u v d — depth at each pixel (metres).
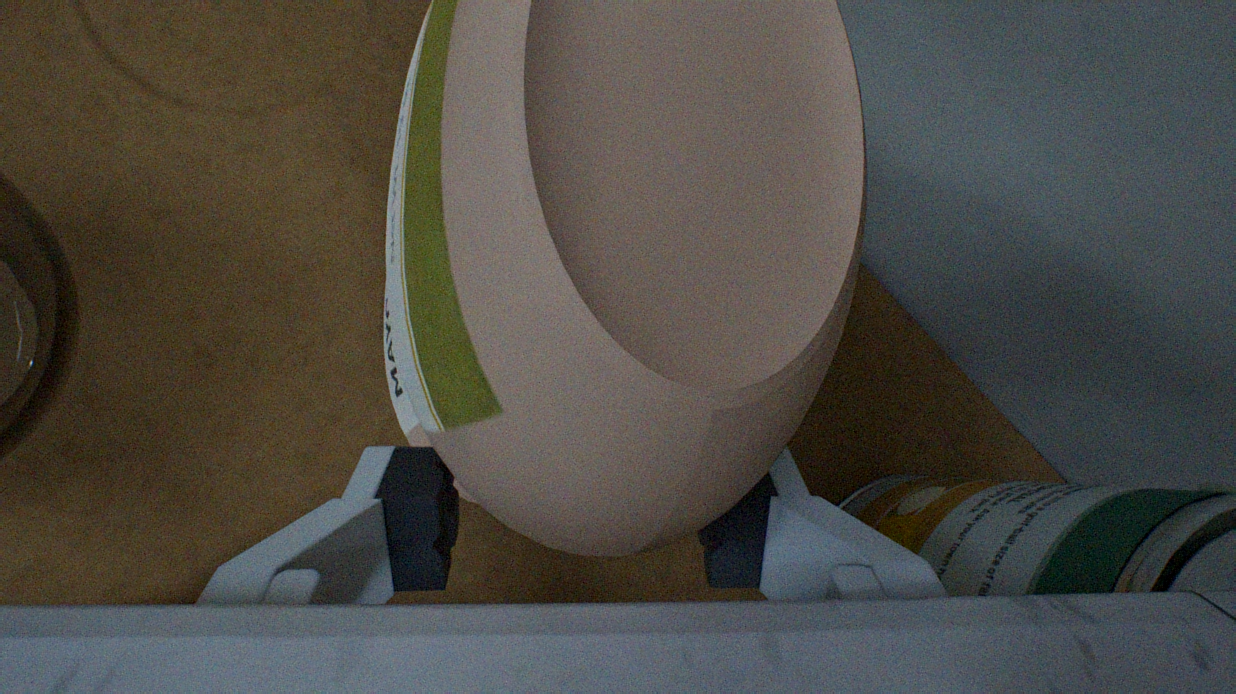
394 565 0.118
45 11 0.220
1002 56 0.197
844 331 0.293
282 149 0.236
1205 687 0.072
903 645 0.076
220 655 0.074
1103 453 0.291
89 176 0.218
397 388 0.167
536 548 0.244
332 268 0.236
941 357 0.306
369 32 0.250
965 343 0.298
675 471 0.079
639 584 0.253
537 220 0.072
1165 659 0.075
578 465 0.080
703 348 0.077
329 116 0.242
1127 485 0.295
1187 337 0.224
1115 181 0.202
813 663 0.074
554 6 0.077
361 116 0.245
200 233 0.225
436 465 0.122
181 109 0.228
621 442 0.077
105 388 0.212
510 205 0.073
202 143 0.229
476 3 0.081
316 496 0.225
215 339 0.222
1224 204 0.187
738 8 0.085
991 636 0.078
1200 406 0.241
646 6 0.081
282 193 0.234
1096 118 0.193
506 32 0.075
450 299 0.082
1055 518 0.197
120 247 0.218
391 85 0.250
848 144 0.086
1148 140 0.188
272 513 0.221
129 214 0.220
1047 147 0.209
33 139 0.214
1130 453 0.280
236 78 0.235
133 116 0.224
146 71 0.227
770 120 0.083
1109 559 0.172
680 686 0.072
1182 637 0.078
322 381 0.230
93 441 0.209
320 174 0.239
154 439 0.214
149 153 0.224
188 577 0.211
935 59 0.212
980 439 0.306
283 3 0.243
